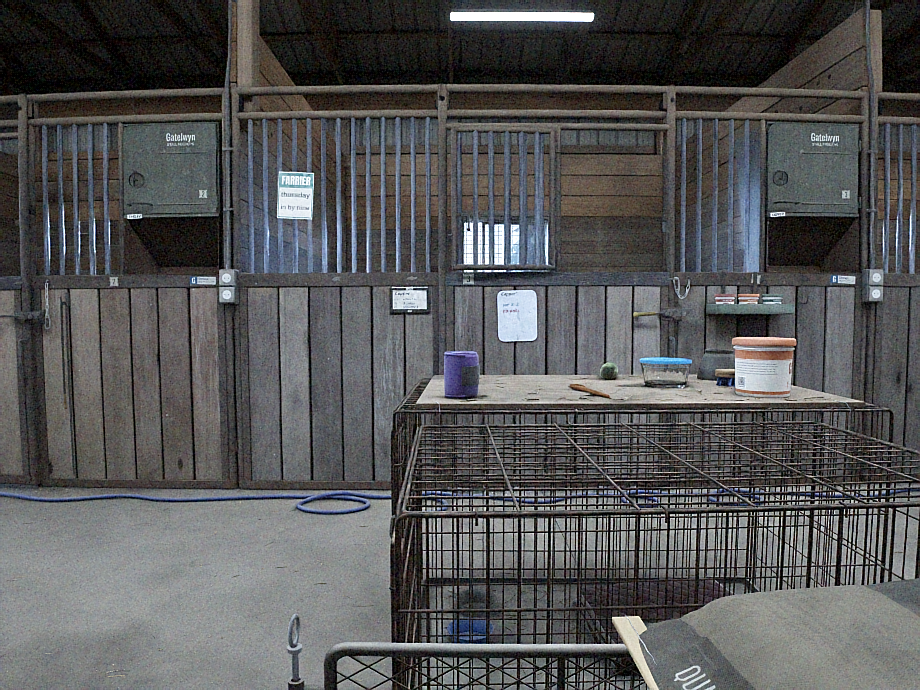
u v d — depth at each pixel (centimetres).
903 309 348.3
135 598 214.4
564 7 611.8
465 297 341.5
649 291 341.4
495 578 224.6
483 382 194.7
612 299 341.8
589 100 687.1
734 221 519.3
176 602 212.1
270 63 409.3
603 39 648.7
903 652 44.3
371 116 341.7
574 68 698.3
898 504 78.1
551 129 331.3
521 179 331.9
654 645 57.8
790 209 344.5
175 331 348.4
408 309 346.4
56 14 605.9
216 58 623.3
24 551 255.0
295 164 343.9
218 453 352.7
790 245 362.4
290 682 71.8
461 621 190.0
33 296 347.1
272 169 417.4
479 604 208.7
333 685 71.7
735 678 48.0
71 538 271.7
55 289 346.9
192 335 348.7
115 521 295.8
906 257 697.6
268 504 325.9
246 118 341.7
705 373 198.7
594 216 695.2
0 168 638.0
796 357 350.1
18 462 346.9
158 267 371.0
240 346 349.1
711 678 50.1
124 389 350.3
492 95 686.7
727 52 670.4
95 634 188.7
